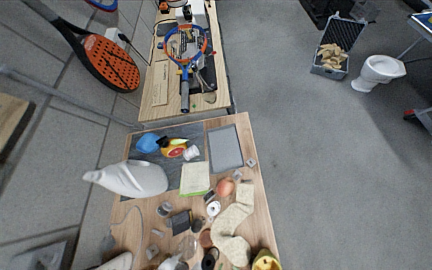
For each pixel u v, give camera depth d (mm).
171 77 942
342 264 1154
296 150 1572
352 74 2067
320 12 2779
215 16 1257
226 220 545
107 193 565
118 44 722
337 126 1700
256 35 2475
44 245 380
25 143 381
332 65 1903
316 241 1220
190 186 594
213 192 565
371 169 1481
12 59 387
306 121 1731
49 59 465
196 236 529
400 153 1554
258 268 474
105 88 644
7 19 392
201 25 1093
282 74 2071
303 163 1510
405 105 1828
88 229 482
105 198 554
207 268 447
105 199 554
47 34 473
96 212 515
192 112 829
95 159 546
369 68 1600
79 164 492
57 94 455
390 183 1421
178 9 1037
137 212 563
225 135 702
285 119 1744
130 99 780
